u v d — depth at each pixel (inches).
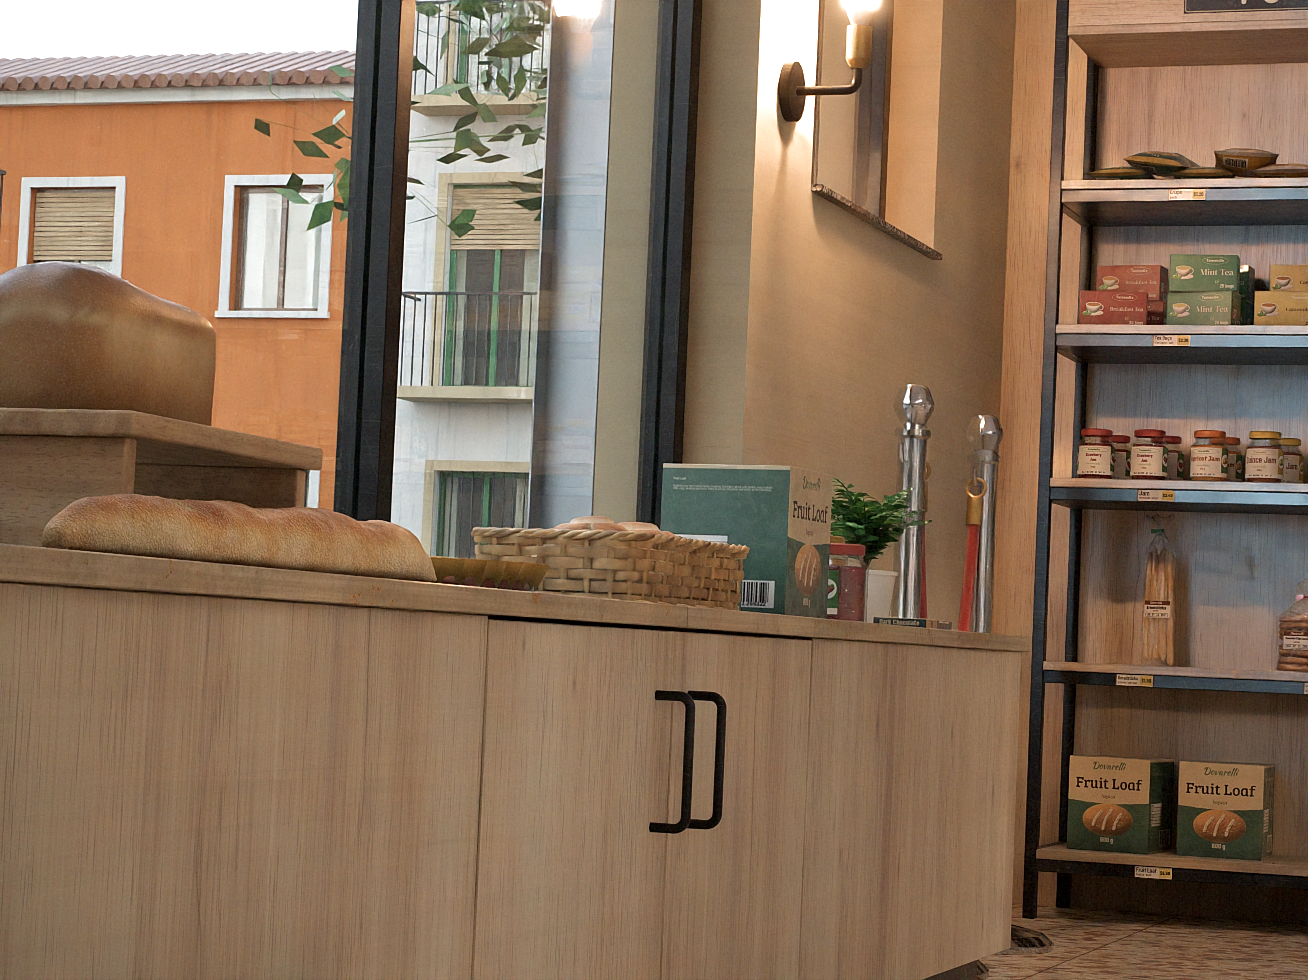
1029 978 192.14
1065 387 254.59
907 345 226.46
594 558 125.54
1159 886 249.29
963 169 241.90
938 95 233.82
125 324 85.75
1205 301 238.55
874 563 219.01
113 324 85.07
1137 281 246.56
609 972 112.18
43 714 73.49
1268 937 230.99
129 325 86.01
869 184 233.36
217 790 82.19
